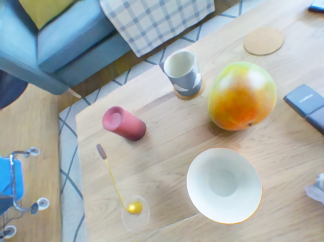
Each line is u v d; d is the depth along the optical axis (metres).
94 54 1.009
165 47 1.174
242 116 0.288
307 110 0.318
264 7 0.465
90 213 0.437
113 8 0.793
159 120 0.461
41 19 0.977
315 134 0.317
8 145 1.474
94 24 0.849
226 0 1.118
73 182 1.036
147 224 0.373
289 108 0.350
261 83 0.284
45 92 1.563
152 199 0.389
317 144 0.310
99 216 0.424
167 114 0.458
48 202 1.061
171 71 0.429
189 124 0.423
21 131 1.477
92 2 0.902
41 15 0.964
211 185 0.347
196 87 0.418
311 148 0.311
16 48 0.882
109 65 1.341
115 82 1.224
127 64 1.262
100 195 0.445
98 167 0.481
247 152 0.350
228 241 0.308
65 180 1.066
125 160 0.455
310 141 0.316
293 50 0.391
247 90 0.281
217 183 0.344
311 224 0.275
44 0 0.914
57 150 1.211
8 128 1.578
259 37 0.430
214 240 0.316
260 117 0.294
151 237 0.360
